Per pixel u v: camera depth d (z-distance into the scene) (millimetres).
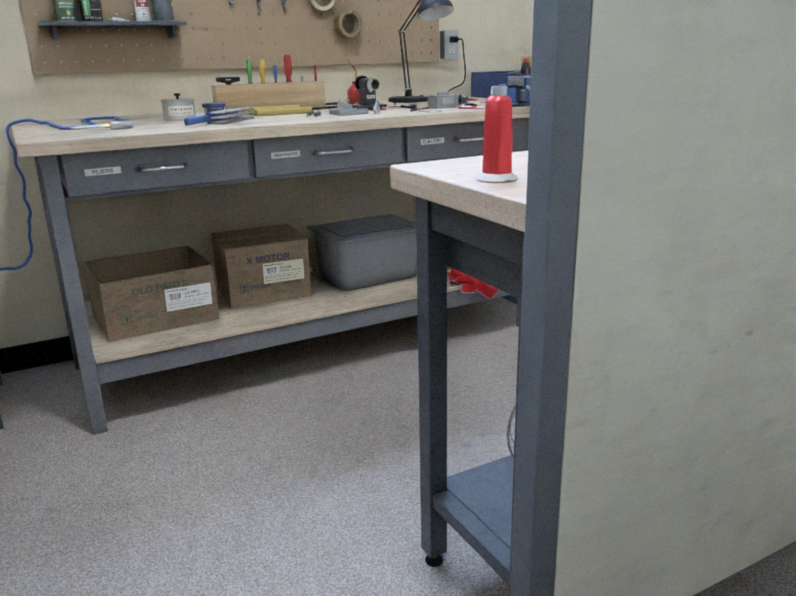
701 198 1016
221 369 2608
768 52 995
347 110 2351
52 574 1595
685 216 1010
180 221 2767
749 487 1315
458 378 2496
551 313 937
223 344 2306
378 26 2906
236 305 2514
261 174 2191
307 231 3041
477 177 1158
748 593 1496
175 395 2417
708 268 1070
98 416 2165
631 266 986
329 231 2692
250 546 1671
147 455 2060
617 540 1160
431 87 3129
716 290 1095
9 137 2243
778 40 998
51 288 2610
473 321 3011
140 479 1944
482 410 2273
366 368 2590
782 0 978
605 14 838
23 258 2535
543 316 934
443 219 1273
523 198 1013
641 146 928
